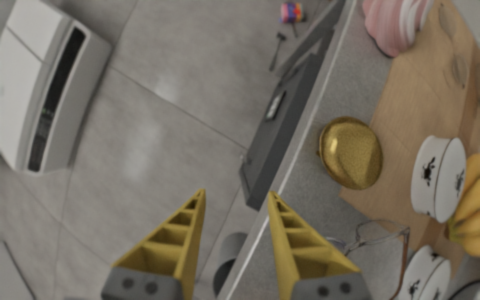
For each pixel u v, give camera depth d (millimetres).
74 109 939
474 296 217
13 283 897
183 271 76
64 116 875
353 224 240
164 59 1077
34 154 768
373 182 186
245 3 1095
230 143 1123
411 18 175
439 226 251
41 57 661
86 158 1063
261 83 1122
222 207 1135
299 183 232
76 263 1079
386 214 239
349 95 232
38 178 1033
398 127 235
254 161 817
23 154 710
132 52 1060
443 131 243
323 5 1128
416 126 238
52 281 1064
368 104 235
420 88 236
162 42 1072
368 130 187
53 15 655
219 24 1091
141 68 1069
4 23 695
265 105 1128
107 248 1094
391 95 232
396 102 233
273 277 235
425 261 226
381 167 183
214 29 1090
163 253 85
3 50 626
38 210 1040
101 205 1081
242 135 1126
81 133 1054
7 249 1012
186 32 1079
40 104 735
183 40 1080
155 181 1102
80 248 1078
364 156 188
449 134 245
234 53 1104
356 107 233
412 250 252
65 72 787
